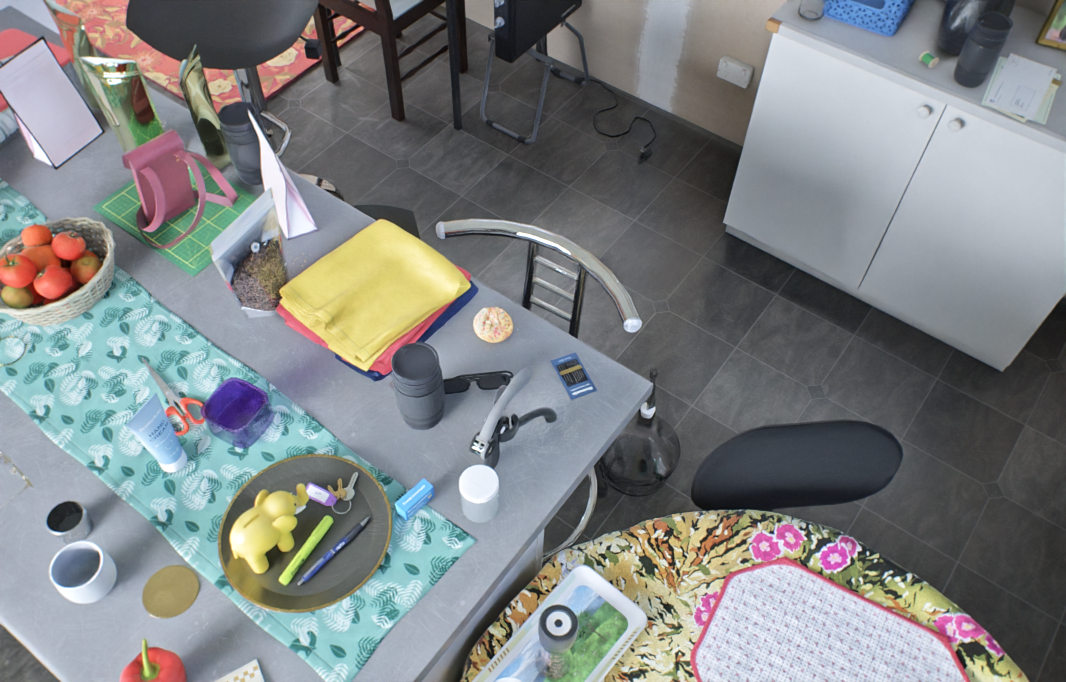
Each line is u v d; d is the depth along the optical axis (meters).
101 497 1.482
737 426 2.637
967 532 2.453
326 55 3.407
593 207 3.141
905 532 2.451
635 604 1.525
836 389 2.716
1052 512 2.491
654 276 2.963
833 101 2.432
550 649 1.352
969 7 2.179
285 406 1.587
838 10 2.347
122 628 1.358
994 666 1.482
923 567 2.393
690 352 2.788
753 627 1.527
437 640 1.354
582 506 2.482
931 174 2.399
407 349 1.464
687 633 1.520
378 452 1.538
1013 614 2.323
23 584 1.396
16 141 1.970
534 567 1.704
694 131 3.375
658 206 3.148
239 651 1.341
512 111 3.426
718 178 3.232
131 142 1.891
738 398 2.693
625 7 3.233
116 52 3.586
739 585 1.568
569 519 2.459
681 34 3.163
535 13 3.019
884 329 2.850
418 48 3.640
